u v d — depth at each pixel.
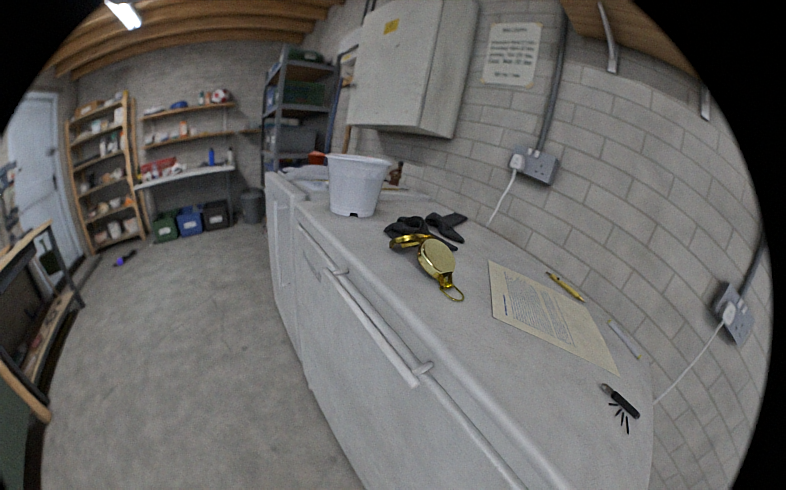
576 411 0.173
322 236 0.423
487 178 0.669
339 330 0.472
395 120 0.686
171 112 1.313
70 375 0.599
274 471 0.717
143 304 1.209
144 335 1.025
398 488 0.424
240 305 1.396
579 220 0.450
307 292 0.624
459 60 0.480
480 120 0.593
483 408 0.188
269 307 1.429
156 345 1.004
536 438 0.151
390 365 0.325
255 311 1.379
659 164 0.176
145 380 0.826
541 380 0.205
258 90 1.838
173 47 0.811
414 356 0.289
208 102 1.558
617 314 0.403
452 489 0.254
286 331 1.298
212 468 0.651
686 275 0.191
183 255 1.773
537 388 0.195
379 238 0.419
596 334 0.299
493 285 0.351
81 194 1.034
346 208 0.485
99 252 1.626
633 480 0.092
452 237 0.483
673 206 0.183
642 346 0.335
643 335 0.332
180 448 0.661
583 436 0.148
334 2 0.731
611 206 0.351
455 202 0.822
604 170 0.330
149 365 0.897
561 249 0.525
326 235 0.417
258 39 1.235
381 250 0.378
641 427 0.144
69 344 0.724
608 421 0.159
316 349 0.696
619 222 0.344
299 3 0.770
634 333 0.358
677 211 0.176
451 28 0.371
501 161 0.599
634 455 0.116
